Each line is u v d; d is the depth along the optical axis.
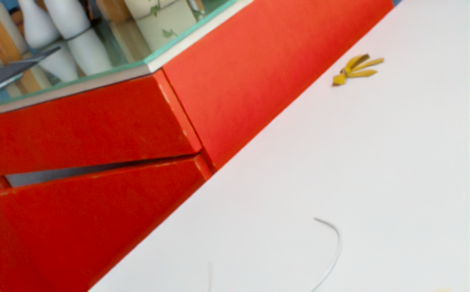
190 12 1.259
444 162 0.689
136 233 1.265
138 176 1.160
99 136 1.181
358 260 0.605
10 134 1.383
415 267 0.558
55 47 1.761
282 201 0.780
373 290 0.557
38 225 1.475
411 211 0.636
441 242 0.572
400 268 0.566
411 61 0.996
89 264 1.439
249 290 0.644
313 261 0.637
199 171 1.059
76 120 1.198
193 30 1.048
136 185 1.179
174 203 1.144
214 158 1.063
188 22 1.158
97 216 1.312
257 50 1.148
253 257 0.696
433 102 0.832
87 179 1.259
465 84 0.836
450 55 0.945
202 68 1.060
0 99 1.414
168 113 1.026
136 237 1.272
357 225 0.658
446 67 0.913
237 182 0.891
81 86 1.125
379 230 0.632
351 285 0.577
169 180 1.117
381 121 0.853
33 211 1.453
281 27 1.195
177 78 1.024
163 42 1.089
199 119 1.048
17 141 1.382
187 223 0.848
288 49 1.203
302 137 0.927
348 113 0.928
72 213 1.361
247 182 0.876
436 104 0.823
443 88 0.855
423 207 0.633
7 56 1.989
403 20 1.200
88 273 1.465
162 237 0.845
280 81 1.182
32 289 1.809
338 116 0.935
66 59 1.512
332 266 0.610
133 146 1.133
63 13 1.791
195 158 1.053
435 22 1.107
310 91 1.087
